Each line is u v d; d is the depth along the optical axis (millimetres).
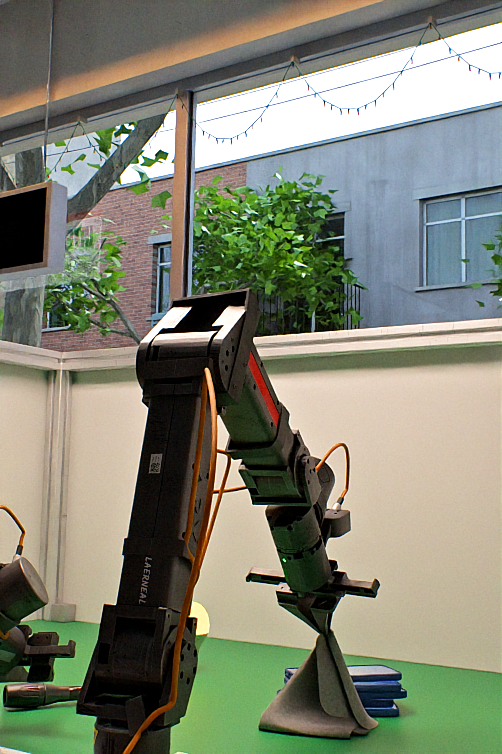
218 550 1846
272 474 1022
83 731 1112
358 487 1703
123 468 1996
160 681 732
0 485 1954
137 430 1988
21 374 2020
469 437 1605
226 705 1261
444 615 1592
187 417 813
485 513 1575
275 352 1783
